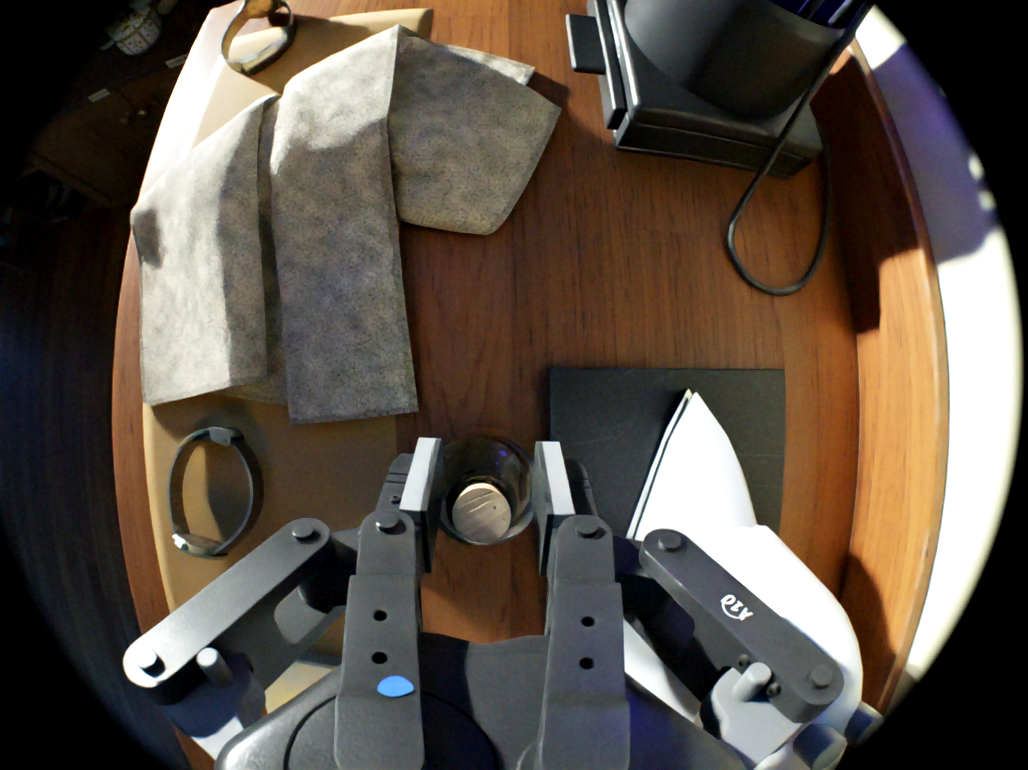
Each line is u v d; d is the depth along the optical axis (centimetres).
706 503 16.0
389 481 12.2
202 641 5.9
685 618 9.3
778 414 21.4
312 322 20.6
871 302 21.0
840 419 22.3
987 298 12.5
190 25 53.8
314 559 8.7
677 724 5.3
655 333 22.4
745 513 14.5
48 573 101.5
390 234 20.7
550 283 22.5
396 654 6.1
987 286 12.4
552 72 23.5
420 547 10.5
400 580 7.7
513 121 21.5
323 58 23.3
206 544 19.0
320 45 23.4
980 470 12.8
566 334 22.3
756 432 21.2
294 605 9.3
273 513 21.2
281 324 21.6
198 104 23.0
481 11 23.9
